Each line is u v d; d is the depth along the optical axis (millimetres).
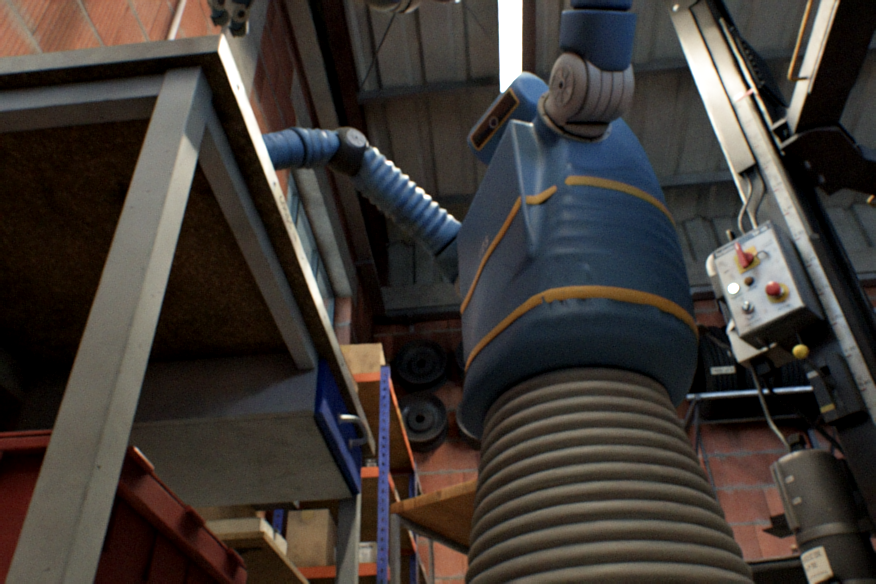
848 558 1654
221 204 904
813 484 1767
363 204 6396
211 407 1206
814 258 2020
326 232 4609
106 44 1819
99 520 510
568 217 1146
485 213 1421
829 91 2061
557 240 1126
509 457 1038
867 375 1792
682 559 878
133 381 575
